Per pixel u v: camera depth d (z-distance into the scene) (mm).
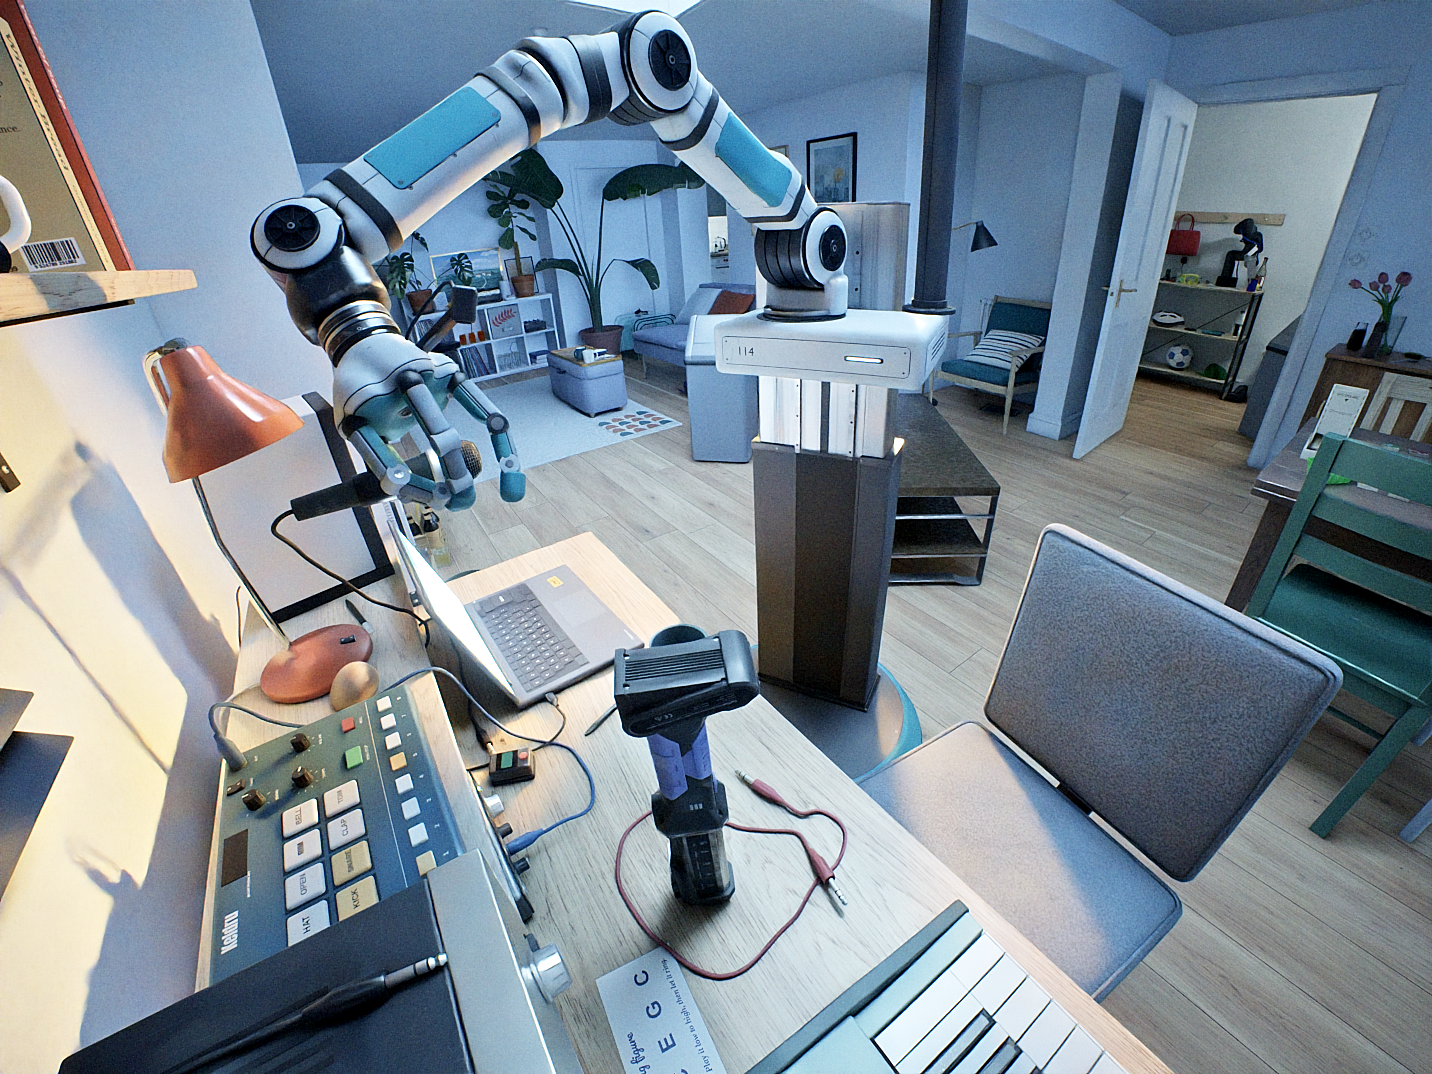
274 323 1099
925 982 420
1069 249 3060
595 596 999
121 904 404
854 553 1172
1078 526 2564
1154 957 1018
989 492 2000
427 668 650
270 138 970
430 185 434
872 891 541
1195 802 695
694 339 3137
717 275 8582
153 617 638
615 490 3166
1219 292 4215
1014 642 954
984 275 4146
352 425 381
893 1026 397
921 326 776
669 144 629
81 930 354
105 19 771
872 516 1114
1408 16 1938
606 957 498
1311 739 1423
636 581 1060
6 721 323
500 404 4872
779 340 817
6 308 223
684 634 796
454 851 410
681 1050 428
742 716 763
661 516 2866
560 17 2227
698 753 390
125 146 851
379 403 385
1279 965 968
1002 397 4366
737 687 342
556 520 2892
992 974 422
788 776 673
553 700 787
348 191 401
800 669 1404
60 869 359
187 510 863
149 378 454
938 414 2702
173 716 602
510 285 5768
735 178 671
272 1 1826
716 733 739
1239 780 641
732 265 5398
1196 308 4399
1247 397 4275
